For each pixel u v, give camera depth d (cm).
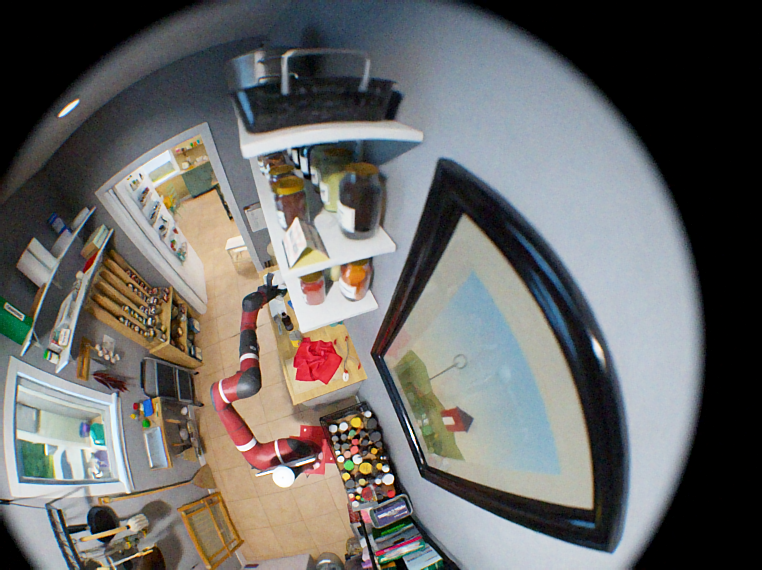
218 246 308.0
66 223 50.8
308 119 18.5
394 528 114.3
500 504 27.6
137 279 150.9
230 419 80.6
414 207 34.9
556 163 7.1
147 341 154.2
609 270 7.0
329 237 47.4
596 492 6.9
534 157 9.1
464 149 17.1
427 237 32.0
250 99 12.9
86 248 75.1
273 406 213.9
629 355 6.2
